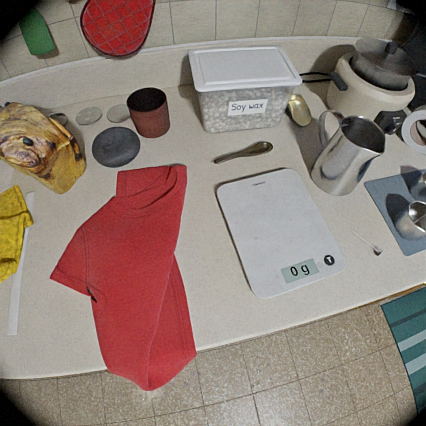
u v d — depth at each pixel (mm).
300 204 444
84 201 457
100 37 433
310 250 403
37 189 468
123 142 480
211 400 1037
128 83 584
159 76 589
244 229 418
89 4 379
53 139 379
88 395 1019
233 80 442
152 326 341
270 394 1052
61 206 451
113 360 325
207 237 429
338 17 545
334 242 411
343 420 992
